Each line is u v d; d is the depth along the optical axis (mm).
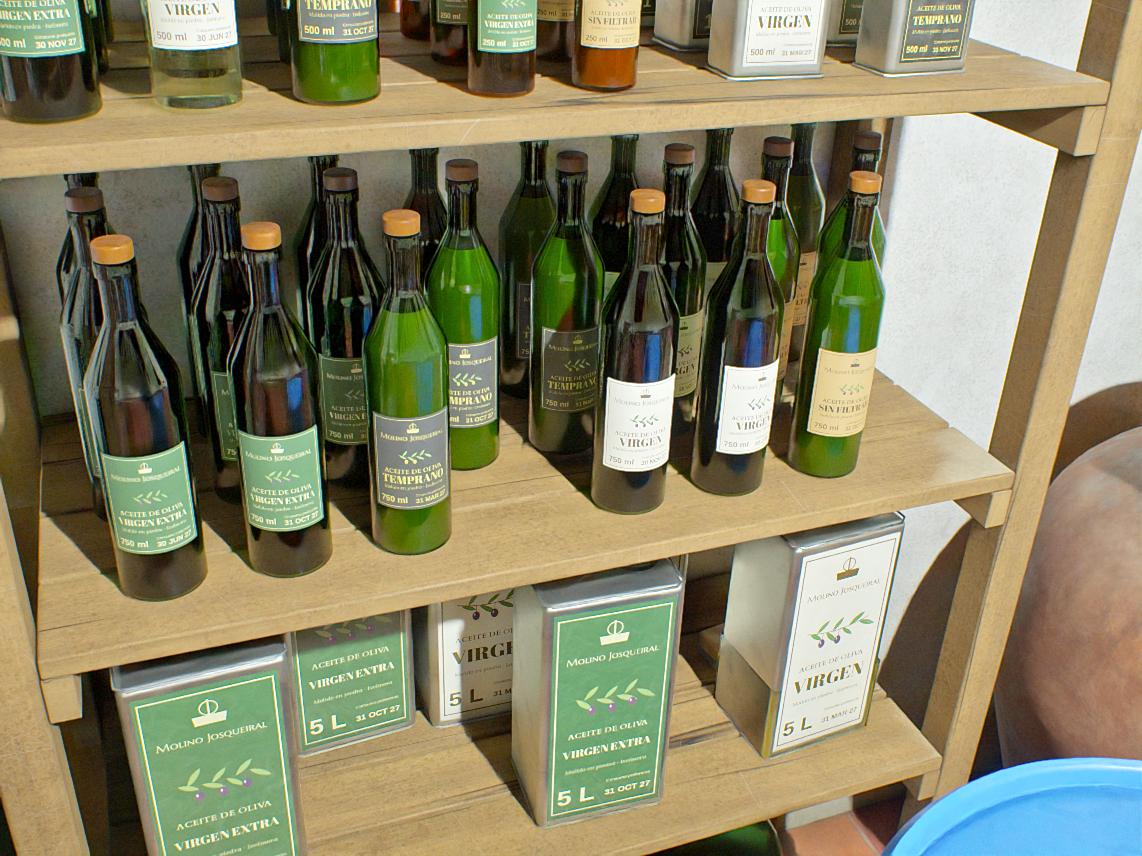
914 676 2008
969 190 1566
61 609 968
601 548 1074
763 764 1393
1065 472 1628
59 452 1186
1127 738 1335
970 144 1531
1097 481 1532
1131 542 1403
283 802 1152
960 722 1391
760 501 1154
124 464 911
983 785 959
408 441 991
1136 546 1394
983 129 1528
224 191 985
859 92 952
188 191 1200
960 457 1244
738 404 1104
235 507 1111
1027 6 1464
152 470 919
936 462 1233
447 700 1408
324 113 833
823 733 1422
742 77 972
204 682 1050
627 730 1261
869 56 1018
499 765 1377
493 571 1037
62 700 935
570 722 1229
